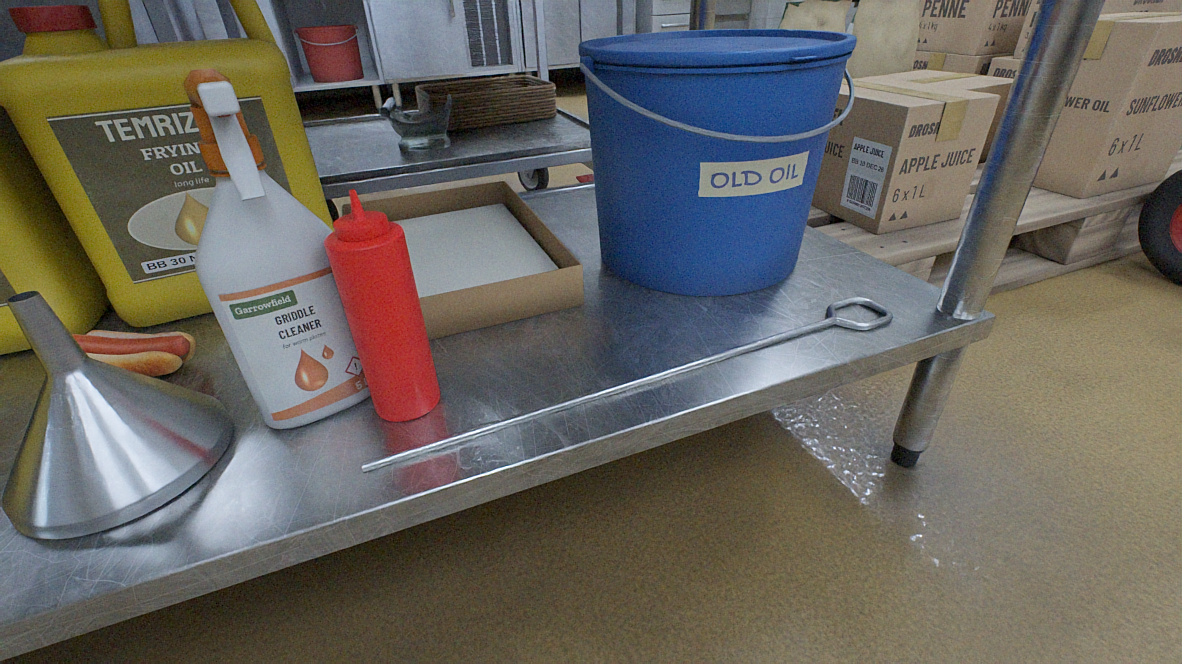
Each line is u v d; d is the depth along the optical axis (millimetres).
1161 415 730
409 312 411
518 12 2880
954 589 534
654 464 689
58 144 494
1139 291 1011
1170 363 824
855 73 1461
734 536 595
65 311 564
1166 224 1017
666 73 491
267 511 376
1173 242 1014
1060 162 1052
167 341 498
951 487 640
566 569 569
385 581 565
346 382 453
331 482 396
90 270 615
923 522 601
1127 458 668
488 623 523
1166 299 983
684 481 664
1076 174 1032
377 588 558
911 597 529
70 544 358
